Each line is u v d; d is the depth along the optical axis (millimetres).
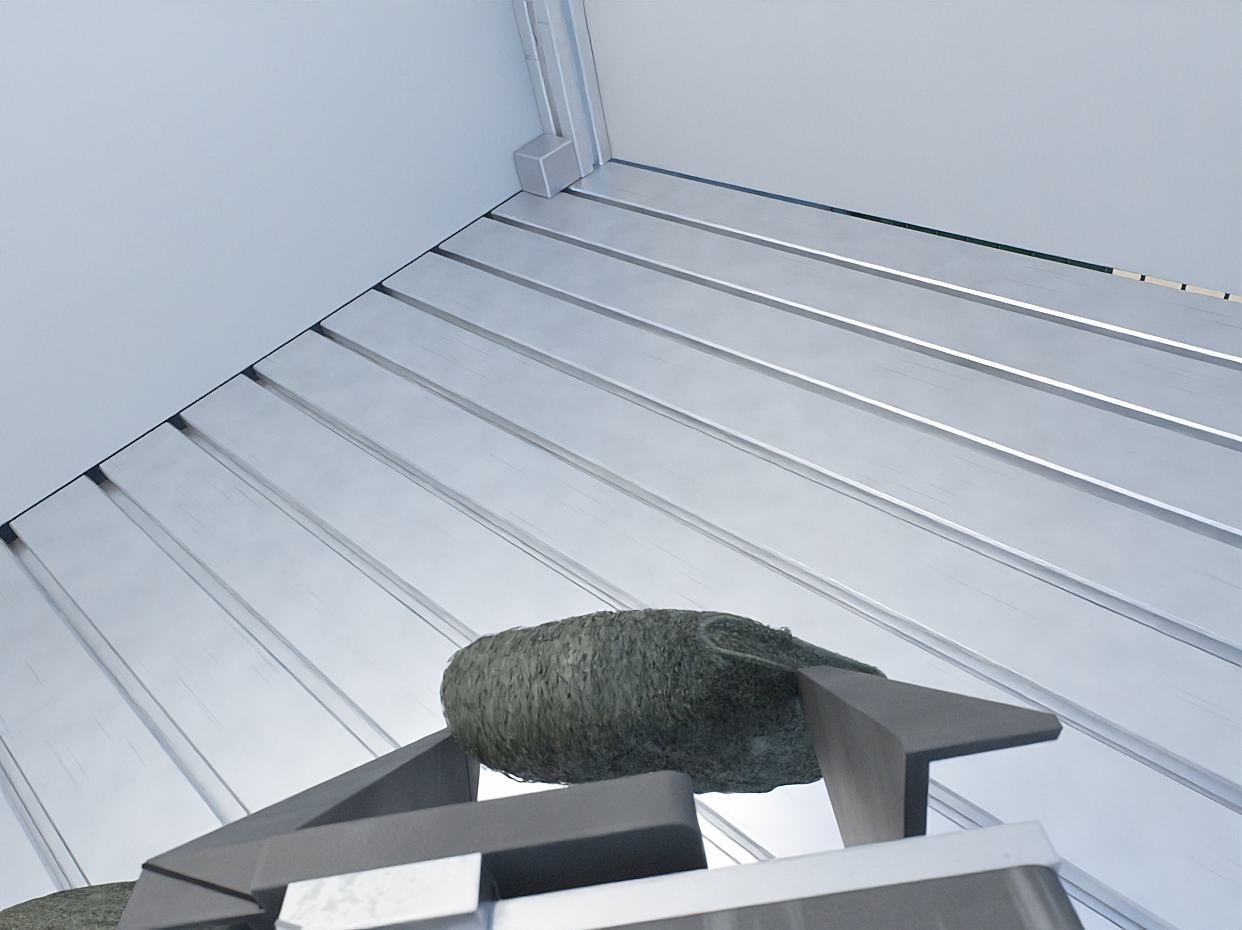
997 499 416
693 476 464
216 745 395
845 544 413
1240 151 444
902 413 471
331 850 100
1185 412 434
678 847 98
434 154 671
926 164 564
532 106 724
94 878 359
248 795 374
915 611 380
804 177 636
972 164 544
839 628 380
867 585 394
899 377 491
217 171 555
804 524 426
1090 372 466
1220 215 468
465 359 581
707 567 418
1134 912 288
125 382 563
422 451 520
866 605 391
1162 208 486
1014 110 506
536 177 722
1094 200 507
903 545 406
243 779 380
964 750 103
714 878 94
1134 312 494
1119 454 422
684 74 651
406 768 154
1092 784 315
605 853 97
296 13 555
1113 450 425
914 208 591
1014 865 89
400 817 102
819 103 589
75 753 406
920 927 86
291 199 599
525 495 476
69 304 521
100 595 480
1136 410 443
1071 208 519
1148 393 448
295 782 374
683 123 682
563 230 685
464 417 536
